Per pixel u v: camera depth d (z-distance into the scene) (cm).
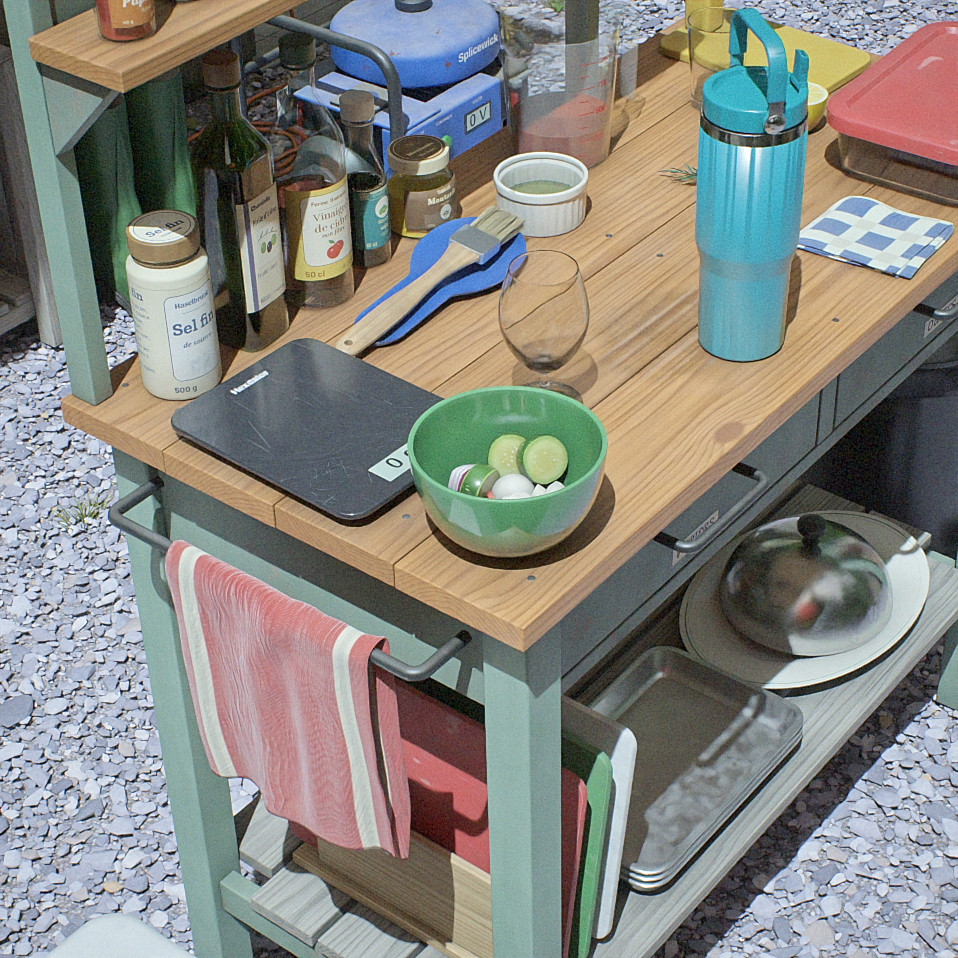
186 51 152.5
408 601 164.0
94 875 238.5
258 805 215.9
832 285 186.2
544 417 159.6
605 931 196.8
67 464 306.0
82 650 271.6
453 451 159.7
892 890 234.2
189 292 168.2
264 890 206.3
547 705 161.4
